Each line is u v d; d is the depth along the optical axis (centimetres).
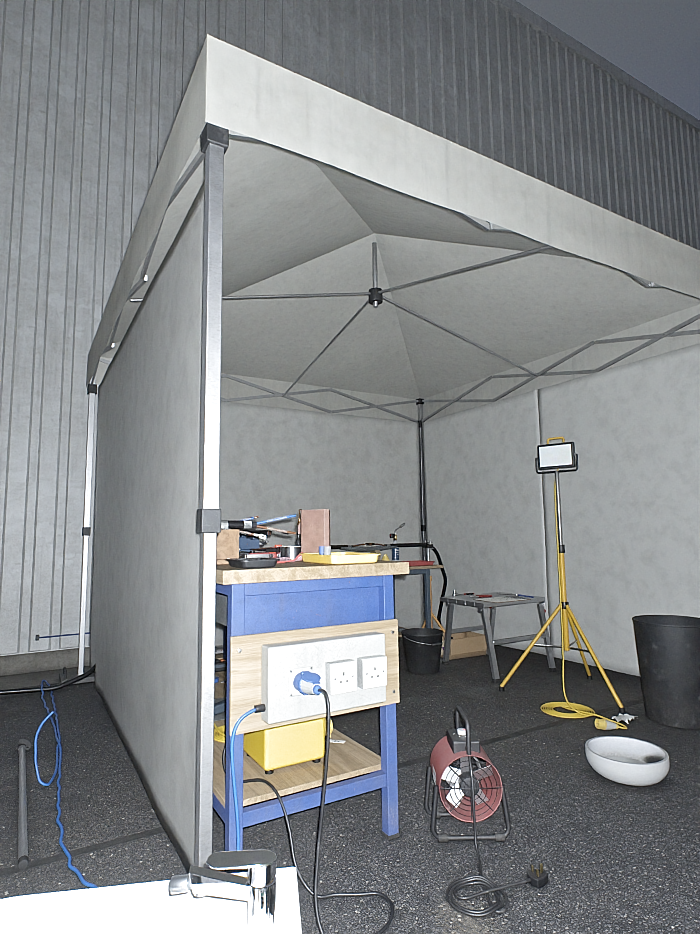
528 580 427.2
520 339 416.8
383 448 529.0
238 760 158.2
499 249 343.6
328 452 498.3
